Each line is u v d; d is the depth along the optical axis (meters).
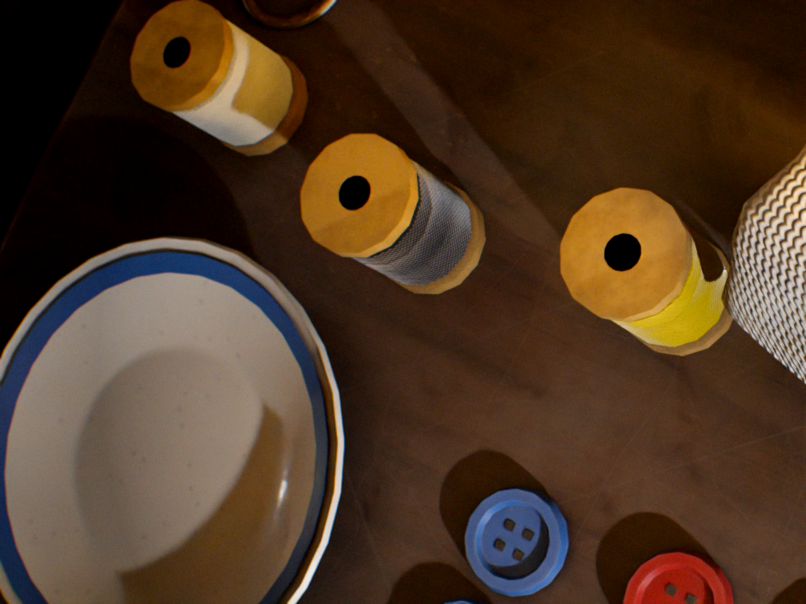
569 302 0.397
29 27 0.487
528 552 0.386
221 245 0.407
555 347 0.396
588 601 0.384
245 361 0.410
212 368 0.414
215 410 0.412
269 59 0.410
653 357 0.390
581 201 0.401
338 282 0.414
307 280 0.417
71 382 0.421
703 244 0.368
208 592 0.402
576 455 0.390
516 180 0.406
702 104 0.397
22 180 0.513
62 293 0.419
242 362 0.411
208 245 0.407
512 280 0.402
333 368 0.411
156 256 0.412
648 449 0.386
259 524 0.403
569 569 0.386
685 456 0.384
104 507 0.416
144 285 0.415
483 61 0.415
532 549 0.386
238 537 0.404
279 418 0.404
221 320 0.410
